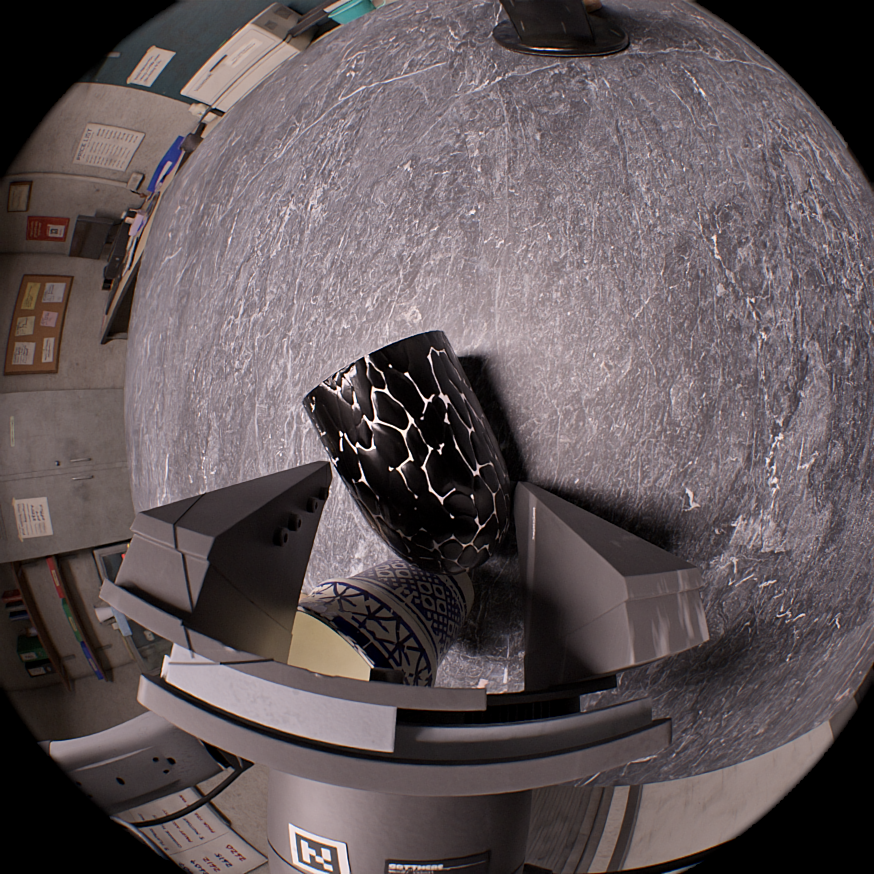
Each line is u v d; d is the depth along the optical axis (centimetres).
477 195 17.1
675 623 5.1
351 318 21.8
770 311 10.0
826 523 8.2
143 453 49.5
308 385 23.9
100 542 111.5
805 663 6.9
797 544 9.5
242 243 28.9
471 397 13.7
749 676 9.8
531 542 11.8
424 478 12.0
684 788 28.5
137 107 35.7
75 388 123.9
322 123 23.4
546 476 16.7
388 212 20.1
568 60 12.0
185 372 35.7
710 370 12.4
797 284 8.6
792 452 10.0
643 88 10.1
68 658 70.7
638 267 13.6
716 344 12.1
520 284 16.6
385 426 11.8
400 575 15.4
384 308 20.5
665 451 13.8
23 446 67.2
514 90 14.7
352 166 21.5
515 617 17.7
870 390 5.7
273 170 26.9
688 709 11.8
